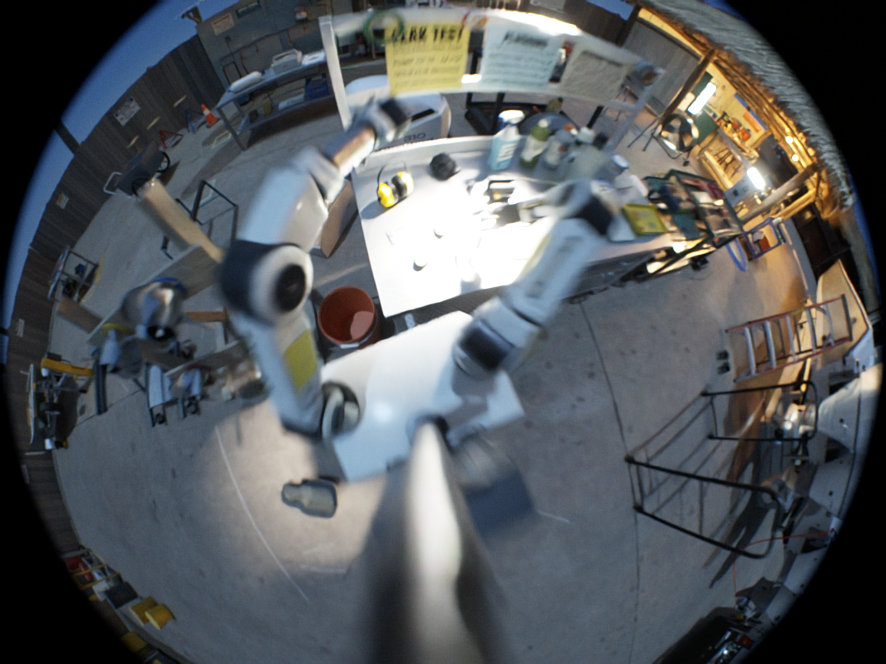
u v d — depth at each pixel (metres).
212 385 0.964
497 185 0.839
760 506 1.224
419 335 0.563
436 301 0.807
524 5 1.884
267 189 0.204
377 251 0.833
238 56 1.517
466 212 0.887
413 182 0.908
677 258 1.289
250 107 2.196
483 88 0.645
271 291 0.203
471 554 0.076
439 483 0.146
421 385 0.541
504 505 0.262
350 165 0.266
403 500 0.124
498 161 0.892
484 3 1.835
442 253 0.843
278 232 0.200
